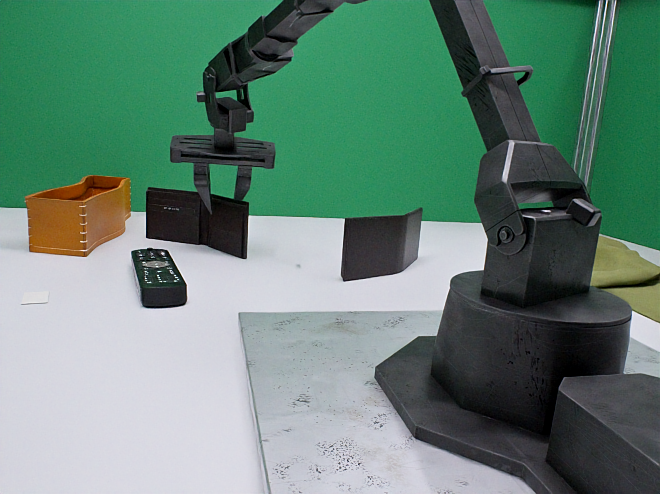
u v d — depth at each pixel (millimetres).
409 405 354
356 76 1191
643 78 1185
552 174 369
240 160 777
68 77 1061
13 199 1088
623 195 1240
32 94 1053
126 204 1040
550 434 297
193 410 370
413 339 496
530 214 342
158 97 1108
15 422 338
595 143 1322
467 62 387
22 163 1077
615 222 1264
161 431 342
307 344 467
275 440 319
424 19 1197
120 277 667
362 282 724
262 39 599
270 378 398
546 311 336
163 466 307
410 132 1249
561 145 1346
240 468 311
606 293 389
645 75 1180
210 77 699
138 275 608
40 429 333
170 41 1089
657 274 814
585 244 375
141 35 1075
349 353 454
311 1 538
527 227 333
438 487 286
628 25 1229
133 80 1090
